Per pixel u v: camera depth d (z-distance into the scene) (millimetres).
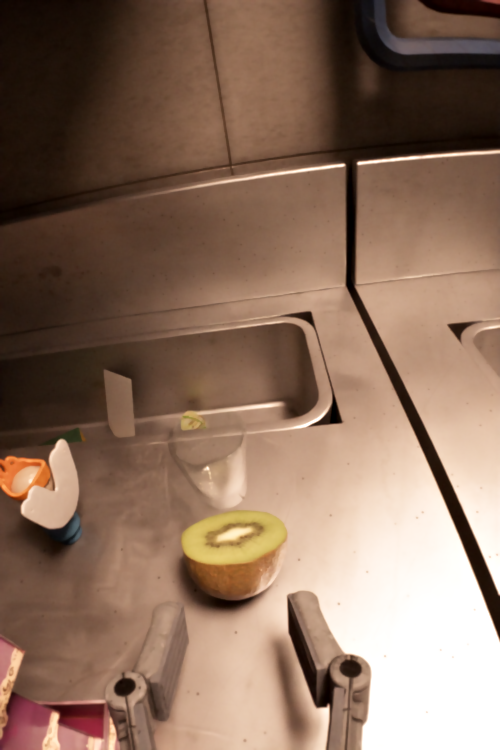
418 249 452
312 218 430
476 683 167
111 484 296
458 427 289
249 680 185
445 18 323
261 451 300
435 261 461
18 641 211
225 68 357
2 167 407
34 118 378
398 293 452
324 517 250
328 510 254
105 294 484
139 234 438
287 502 263
